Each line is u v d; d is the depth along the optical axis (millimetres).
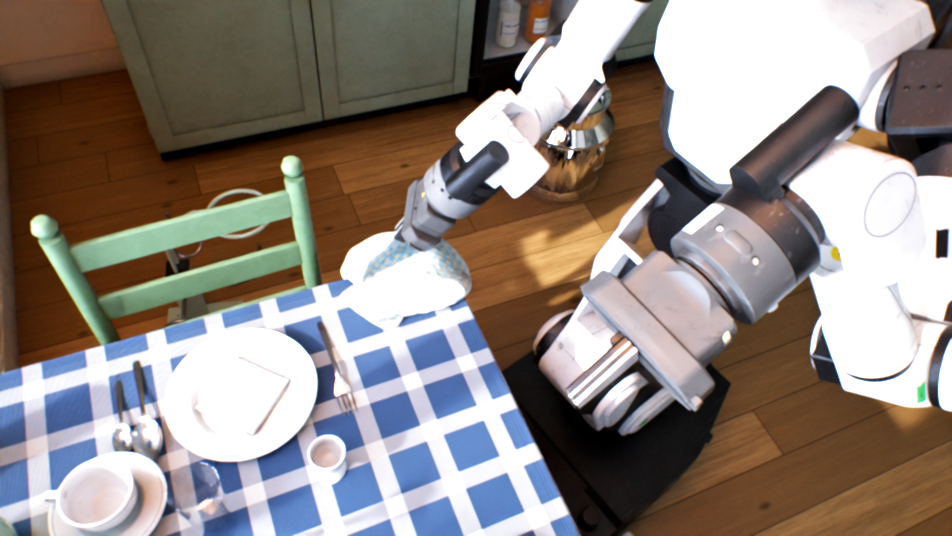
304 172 2334
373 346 1106
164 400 1019
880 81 774
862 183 489
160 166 2288
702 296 512
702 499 1786
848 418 1970
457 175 910
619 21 1012
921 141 759
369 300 1142
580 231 2295
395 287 1156
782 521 1772
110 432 983
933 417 1999
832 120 504
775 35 780
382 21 2151
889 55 759
